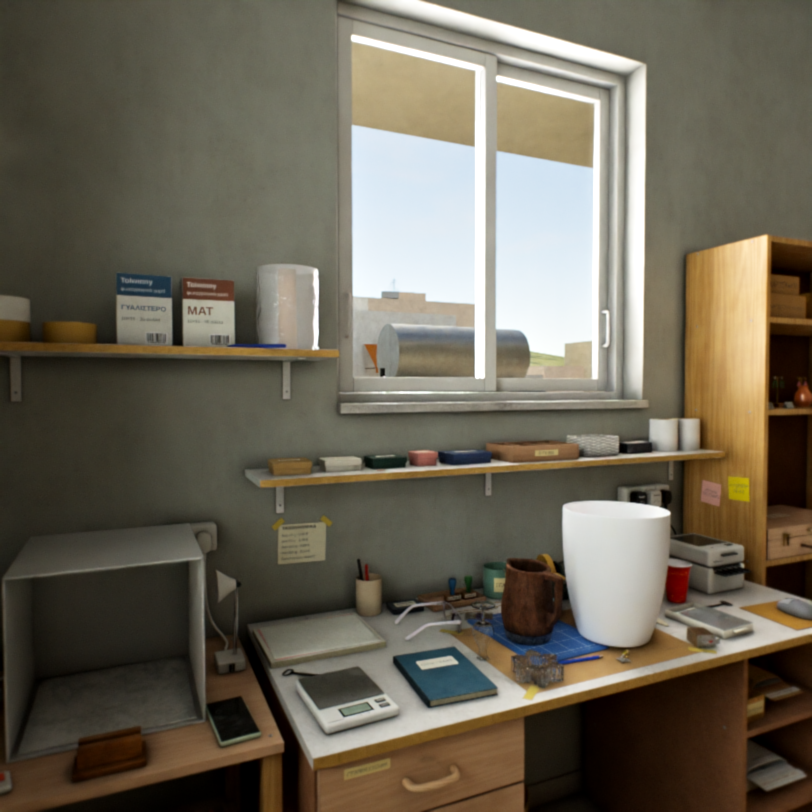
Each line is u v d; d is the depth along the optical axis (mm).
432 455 1661
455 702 1199
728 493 2052
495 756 1181
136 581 1406
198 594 1224
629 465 2132
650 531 1404
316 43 1648
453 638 1508
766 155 2368
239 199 1578
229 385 1580
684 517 2217
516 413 1937
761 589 1871
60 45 1408
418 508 1808
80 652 1364
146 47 1480
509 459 1737
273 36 1601
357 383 1826
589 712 2029
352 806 1064
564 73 2104
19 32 1375
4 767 1030
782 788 1670
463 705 1190
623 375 2226
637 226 2155
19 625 1157
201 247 1544
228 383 1579
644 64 2113
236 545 1599
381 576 1690
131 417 1489
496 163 1999
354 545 1730
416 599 1742
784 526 2012
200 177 1538
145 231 1491
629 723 1865
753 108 2332
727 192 2288
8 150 1373
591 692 1256
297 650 1406
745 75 2310
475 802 1165
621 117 2193
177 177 1516
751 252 1964
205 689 1296
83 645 1366
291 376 1645
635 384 2174
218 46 1547
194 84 1526
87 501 1456
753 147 2338
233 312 1473
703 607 1671
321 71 1655
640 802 1829
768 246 1918
